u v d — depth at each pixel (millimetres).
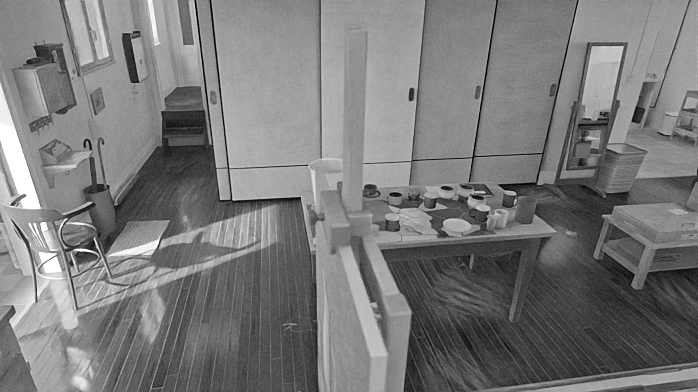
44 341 2684
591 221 4244
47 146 3229
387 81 4214
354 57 641
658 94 7382
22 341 2683
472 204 2740
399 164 4621
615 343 2713
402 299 614
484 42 4231
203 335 2745
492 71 4404
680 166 5728
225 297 3101
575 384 1499
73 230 3079
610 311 2996
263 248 3723
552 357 2600
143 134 5758
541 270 3452
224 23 3794
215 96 4079
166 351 2617
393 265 3499
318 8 3862
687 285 3284
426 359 2576
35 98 3003
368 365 521
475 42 4217
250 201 4563
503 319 2910
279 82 4086
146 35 5677
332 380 953
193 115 6177
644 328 2841
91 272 3371
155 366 2509
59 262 3363
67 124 3648
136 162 5338
